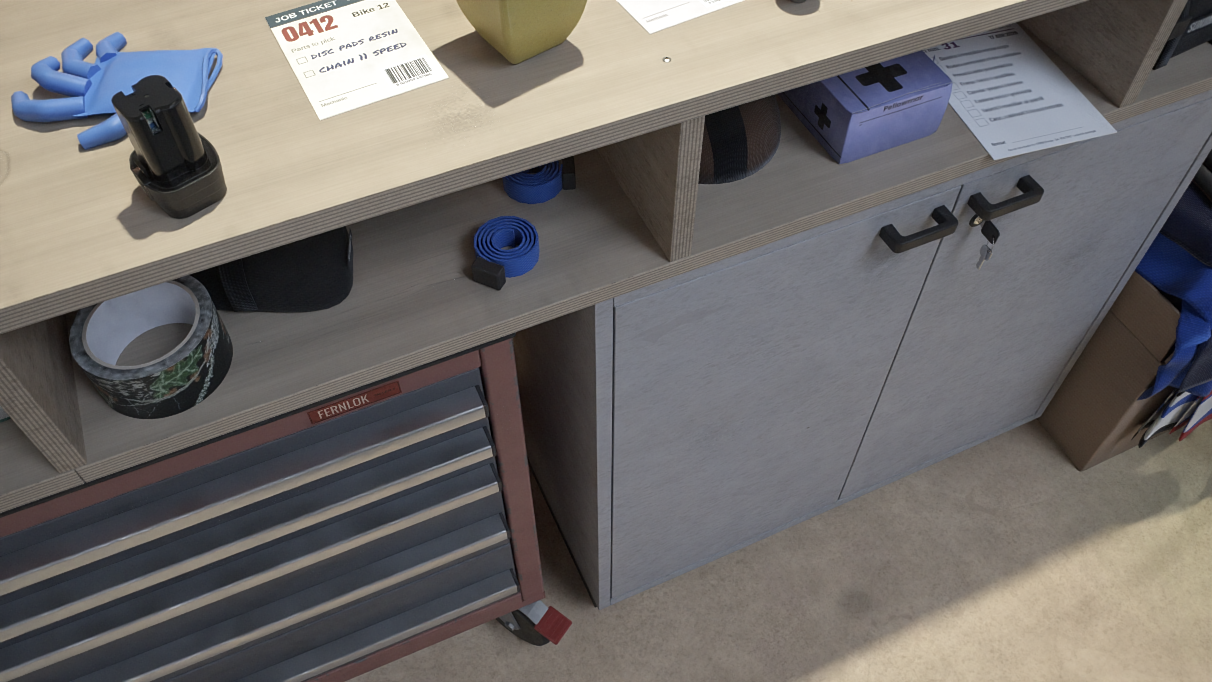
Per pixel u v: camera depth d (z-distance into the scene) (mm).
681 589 1573
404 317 865
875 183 968
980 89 1054
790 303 1059
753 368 1133
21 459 776
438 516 1114
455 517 1133
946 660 1503
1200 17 1055
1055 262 1268
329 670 1297
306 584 1103
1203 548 1614
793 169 979
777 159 988
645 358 1017
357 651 1230
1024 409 1649
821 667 1497
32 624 894
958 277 1182
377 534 1035
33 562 842
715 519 1426
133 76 745
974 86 1057
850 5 830
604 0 833
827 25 813
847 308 1121
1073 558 1605
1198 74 1076
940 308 1224
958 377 1417
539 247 915
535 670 1493
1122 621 1539
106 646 1024
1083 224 1220
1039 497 1673
